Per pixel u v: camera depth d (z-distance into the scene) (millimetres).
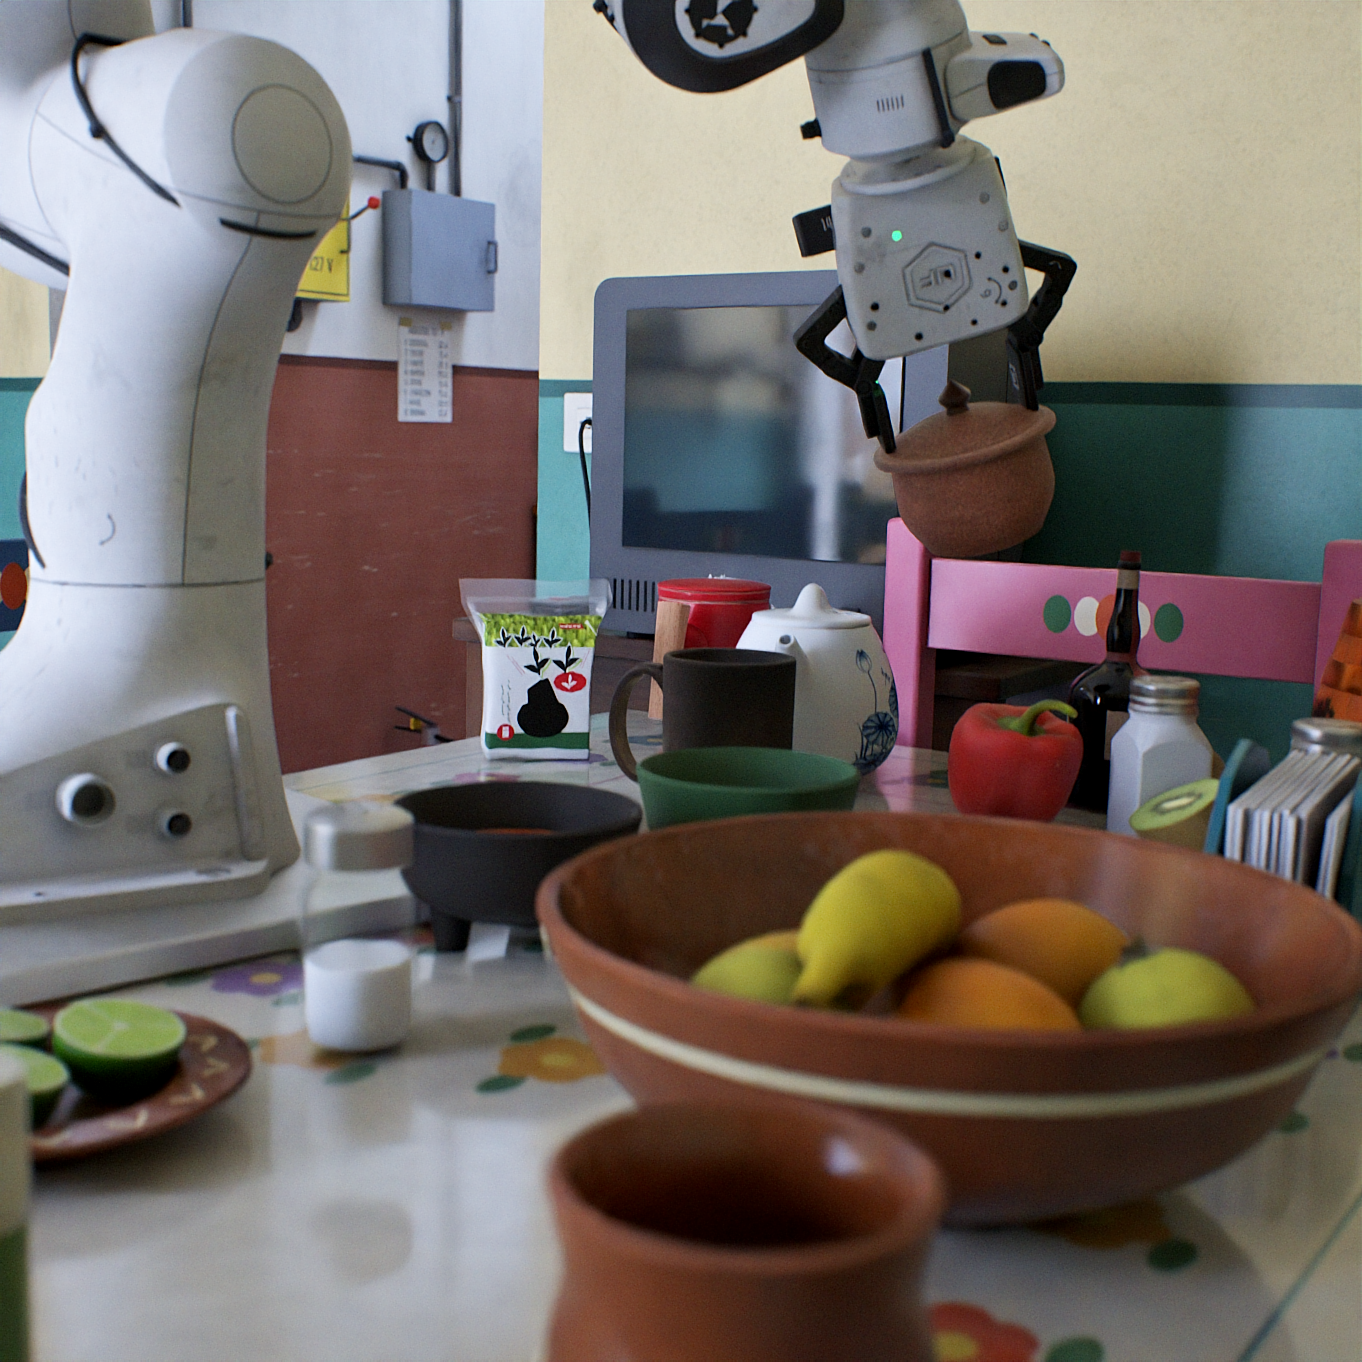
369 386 3504
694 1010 466
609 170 2049
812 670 1148
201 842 823
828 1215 363
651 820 885
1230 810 713
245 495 836
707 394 1551
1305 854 705
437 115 3586
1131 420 1728
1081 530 1769
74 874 792
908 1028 441
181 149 726
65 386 795
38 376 2686
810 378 1491
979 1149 455
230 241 749
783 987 500
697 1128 369
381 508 3567
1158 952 536
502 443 3856
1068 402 1763
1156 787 1013
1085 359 1748
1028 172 1761
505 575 3910
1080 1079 443
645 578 1614
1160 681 1021
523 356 3885
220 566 826
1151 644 1274
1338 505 1626
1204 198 1666
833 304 1008
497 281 3789
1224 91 1645
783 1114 369
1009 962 565
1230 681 1700
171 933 749
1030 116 1754
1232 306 1661
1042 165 1752
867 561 1478
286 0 3230
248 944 765
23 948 723
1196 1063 451
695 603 1315
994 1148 454
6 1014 611
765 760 952
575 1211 318
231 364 803
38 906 763
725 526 1555
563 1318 329
